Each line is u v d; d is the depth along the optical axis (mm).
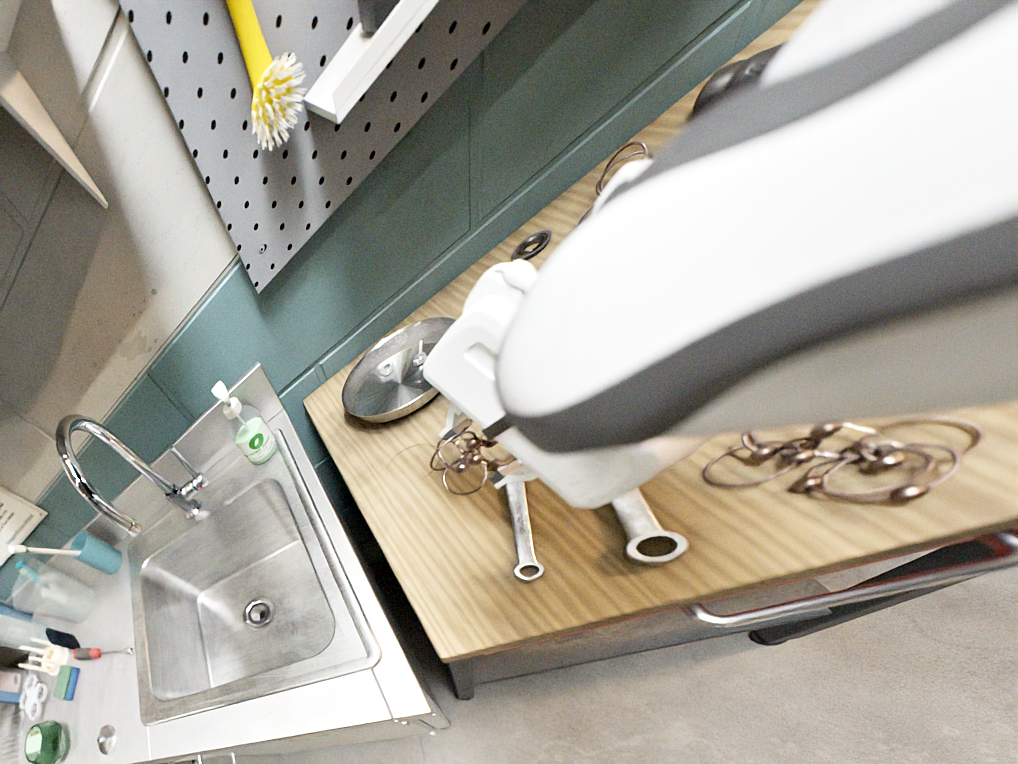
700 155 96
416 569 429
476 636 371
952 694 551
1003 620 540
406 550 443
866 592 274
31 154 368
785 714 642
